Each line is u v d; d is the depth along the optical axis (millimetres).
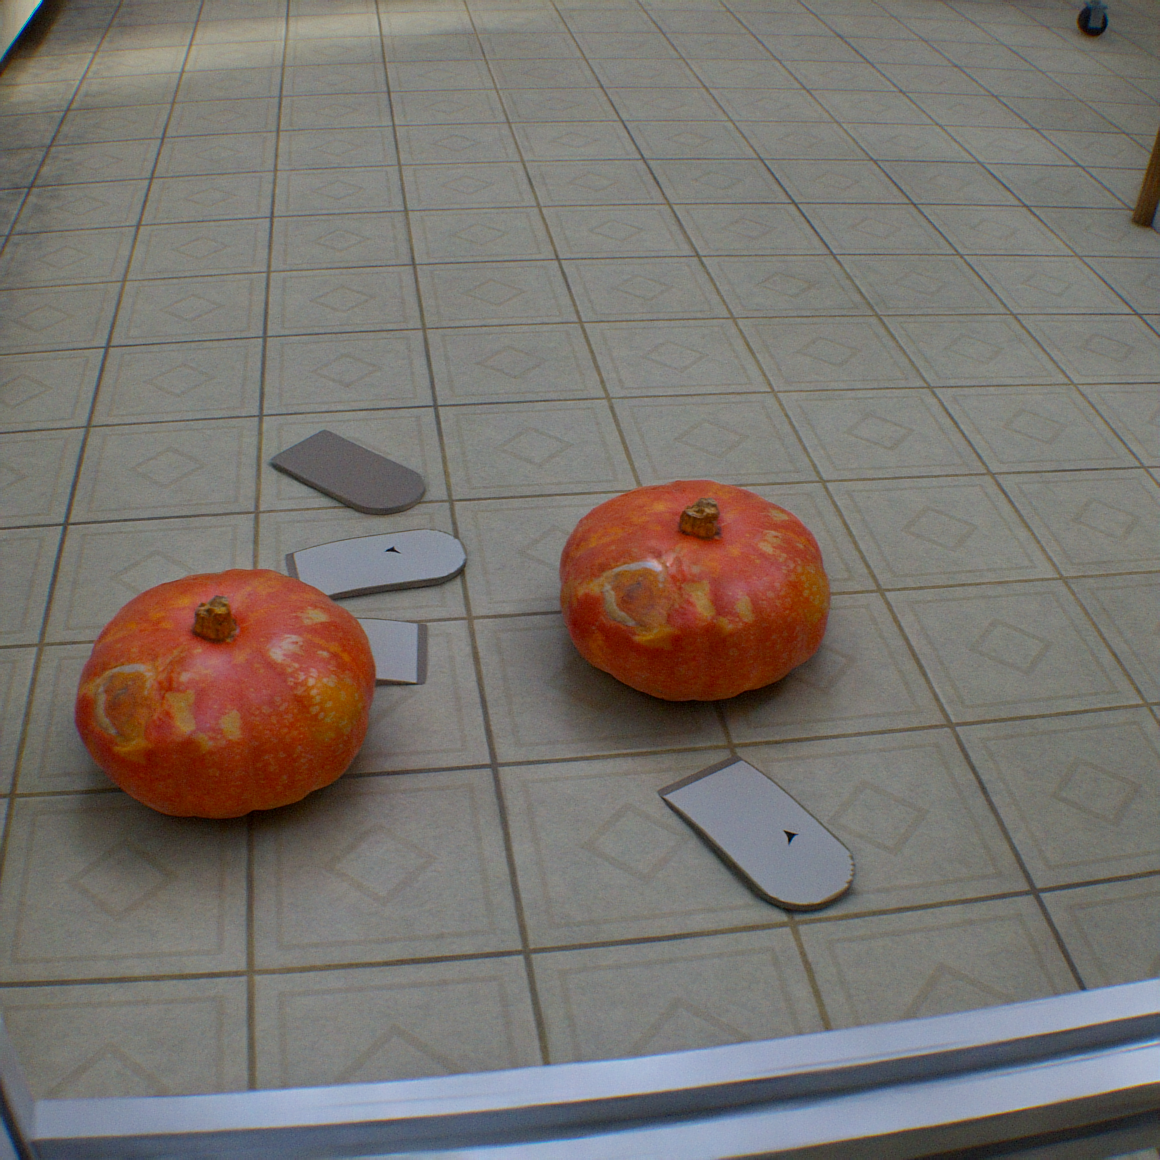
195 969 772
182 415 1247
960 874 855
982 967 797
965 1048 486
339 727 842
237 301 1431
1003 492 1204
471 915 816
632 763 923
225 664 832
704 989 780
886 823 888
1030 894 843
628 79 2078
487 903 824
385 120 1890
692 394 1311
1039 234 1679
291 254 1527
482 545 1108
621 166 1776
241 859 840
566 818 882
